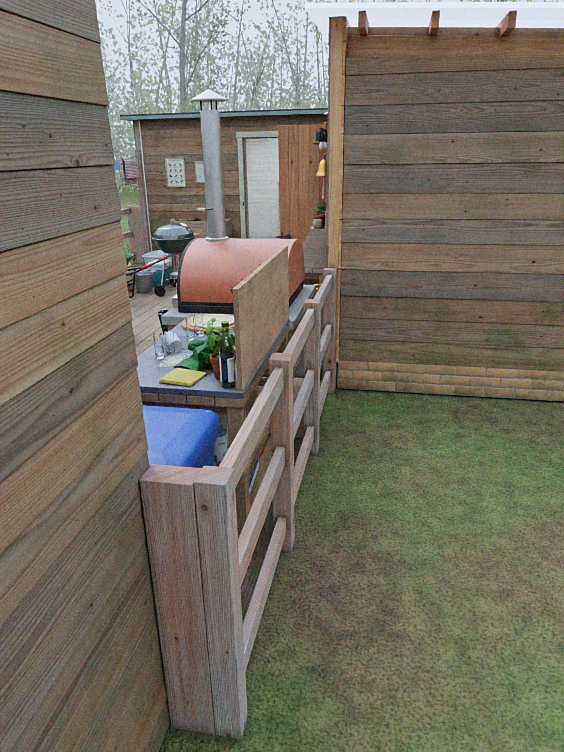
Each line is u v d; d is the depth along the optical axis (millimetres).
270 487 2280
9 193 986
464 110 3730
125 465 1492
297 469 3113
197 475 1583
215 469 1592
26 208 1033
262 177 12408
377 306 4321
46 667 1179
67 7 1122
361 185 4023
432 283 4179
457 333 4280
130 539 1553
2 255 979
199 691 1839
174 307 3713
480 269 4076
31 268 1058
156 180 9368
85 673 1339
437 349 4354
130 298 7621
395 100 3783
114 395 1417
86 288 1249
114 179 1353
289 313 3544
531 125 3686
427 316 4275
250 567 2661
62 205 1145
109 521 1421
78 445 1259
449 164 3868
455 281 4143
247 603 2449
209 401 2343
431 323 4291
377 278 4242
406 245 4116
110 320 1373
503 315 4166
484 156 3804
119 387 1442
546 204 3841
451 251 4072
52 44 1081
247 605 2438
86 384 1278
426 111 3775
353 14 3617
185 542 1618
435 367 4408
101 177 1293
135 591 1598
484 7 3315
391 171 3954
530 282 4046
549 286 4031
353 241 4174
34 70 1030
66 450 1212
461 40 3671
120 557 1497
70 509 1239
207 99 3392
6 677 1044
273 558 2440
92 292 1288
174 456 1868
